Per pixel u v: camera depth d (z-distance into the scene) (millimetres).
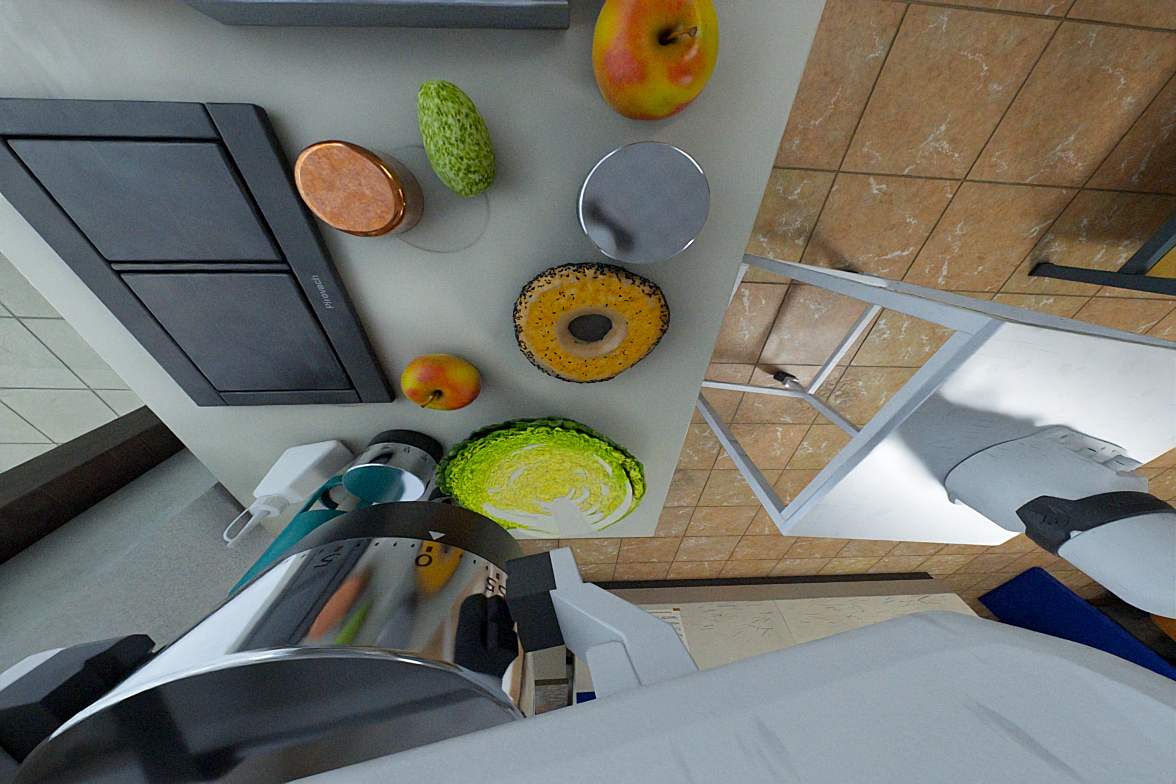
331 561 79
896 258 1131
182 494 440
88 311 290
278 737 55
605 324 324
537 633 76
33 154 215
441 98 191
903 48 818
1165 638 2871
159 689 51
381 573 75
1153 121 935
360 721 57
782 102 230
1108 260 1175
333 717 56
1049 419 475
